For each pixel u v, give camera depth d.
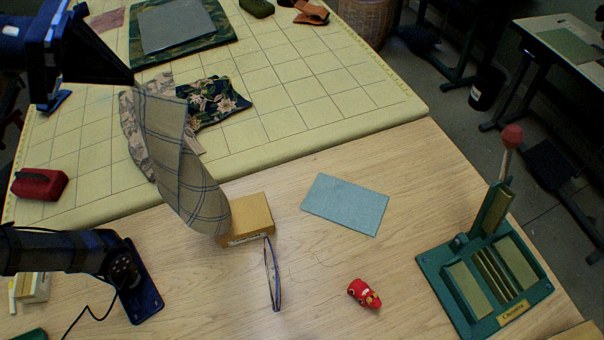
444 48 2.538
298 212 0.692
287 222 0.679
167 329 0.552
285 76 0.942
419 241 0.638
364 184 0.728
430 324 0.540
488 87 1.887
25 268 0.364
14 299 0.572
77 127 0.866
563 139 1.891
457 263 0.581
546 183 1.576
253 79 0.941
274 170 0.762
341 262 0.622
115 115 0.884
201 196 0.483
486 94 1.935
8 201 0.714
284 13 1.187
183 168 0.439
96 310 0.571
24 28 0.234
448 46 2.557
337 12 2.268
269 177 0.750
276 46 1.044
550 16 1.449
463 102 2.130
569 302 0.530
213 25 1.099
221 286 0.601
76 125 0.872
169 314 0.569
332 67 0.960
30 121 0.906
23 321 0.548
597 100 1.570
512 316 0.520
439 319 0.543
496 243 0.598
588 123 1.497
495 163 1.805
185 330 0.551
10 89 2.343
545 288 0.543
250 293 0.592
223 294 0.592
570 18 1.452
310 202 0.702
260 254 0.639
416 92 2.201
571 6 1.517
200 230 0.530
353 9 2.135
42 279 0.576
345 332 0.542
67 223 0.671
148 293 0.584
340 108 0.850
